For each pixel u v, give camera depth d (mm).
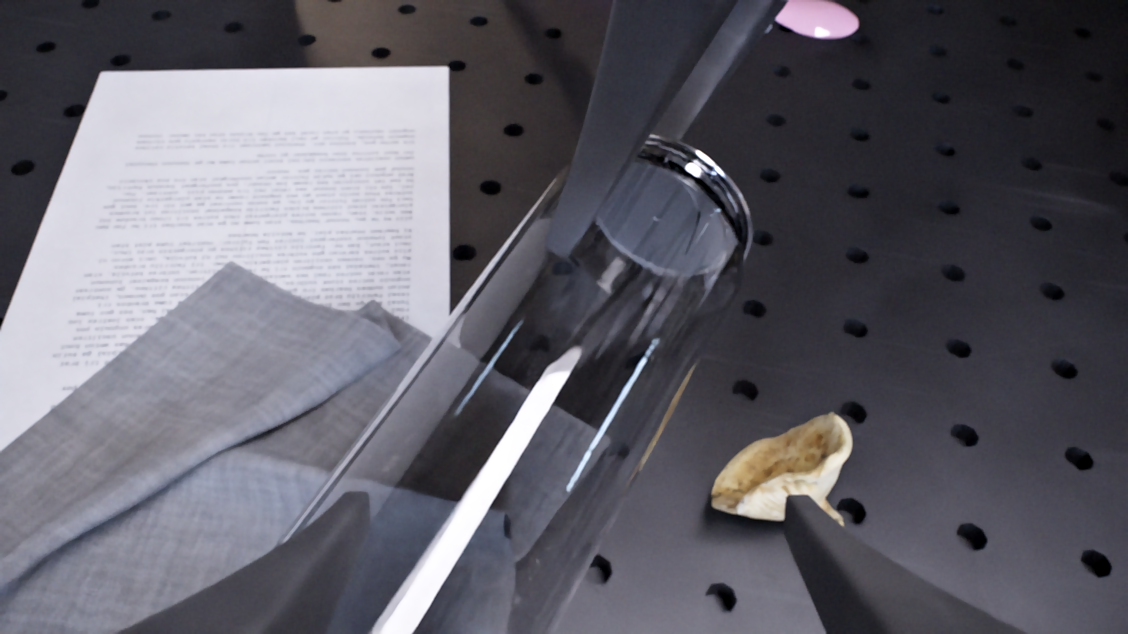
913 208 501
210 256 457
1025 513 385
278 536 363
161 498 371
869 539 374
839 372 428
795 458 368
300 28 584
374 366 412
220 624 94
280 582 104
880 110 555
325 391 396
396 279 452
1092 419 417
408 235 472
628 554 365
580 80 562
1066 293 465
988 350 440
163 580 349
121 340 422
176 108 528
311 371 398
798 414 412
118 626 336
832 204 500
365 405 403
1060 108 564
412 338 428
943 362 434
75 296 437
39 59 553
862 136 546
